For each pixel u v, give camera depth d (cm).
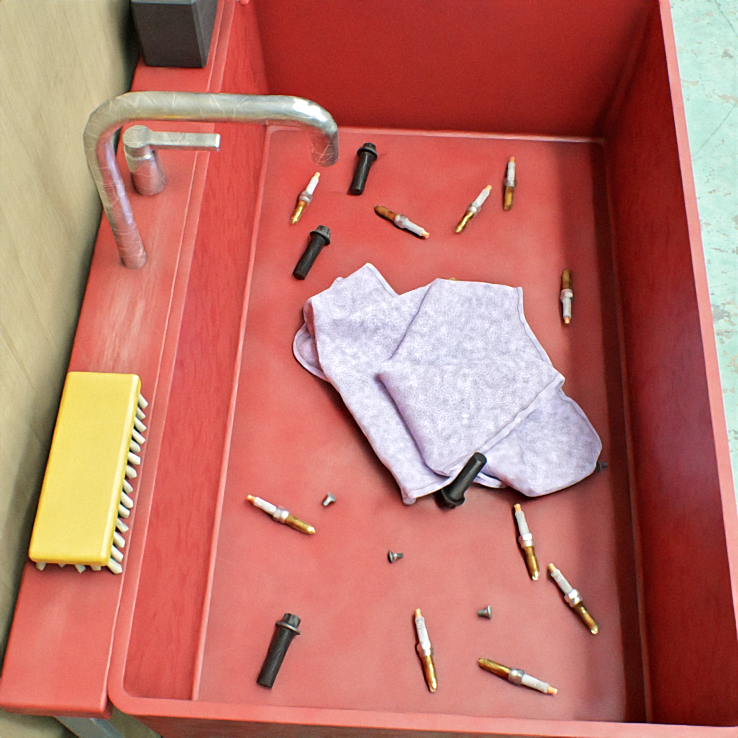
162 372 90.6
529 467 108.1
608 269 123.8
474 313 116.9
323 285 122.6
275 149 132.9
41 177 86.4
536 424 112.4
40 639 79.1
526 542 105.6
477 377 111.2
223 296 110.8
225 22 111.9
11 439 82.3
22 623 79.7
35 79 83.8
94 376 85.7
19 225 81.9
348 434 113.1
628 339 117.2
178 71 108.4
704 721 84.8
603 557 106.2
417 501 109.2
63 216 92.5
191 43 105.3
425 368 111.1
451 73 126.2
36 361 87.2
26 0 80.9
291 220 126.8
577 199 129.0
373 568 105.6
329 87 129.0
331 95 130.1
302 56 125.1
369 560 106.0
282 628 100.6
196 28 103.7
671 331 101.5
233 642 101.9
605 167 131.5
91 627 79.6
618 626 102.7
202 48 106.2
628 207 121.2
